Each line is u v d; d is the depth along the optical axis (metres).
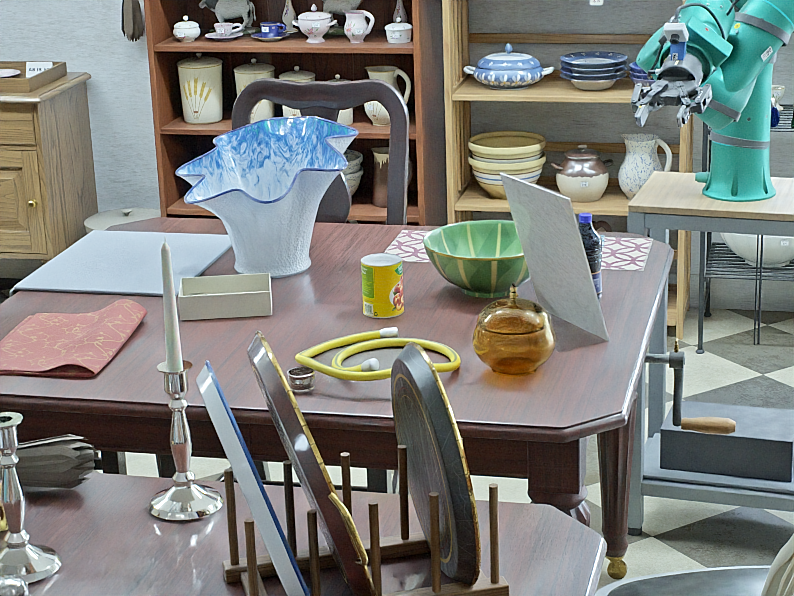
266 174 3.490
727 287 5.392
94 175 5.766
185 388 2.317
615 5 5.206
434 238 3.292
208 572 2.190
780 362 4.950
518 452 2.723
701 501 3.842
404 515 2.204
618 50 5.248
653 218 3.672
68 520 2.351
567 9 5.244
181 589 2.149
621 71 5.043
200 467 4.375
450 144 5.132
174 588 2.152
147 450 2.876
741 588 2.436
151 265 3.449
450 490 1.977
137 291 3.290
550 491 2.719
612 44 5.246
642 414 3.828
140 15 5.522
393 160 3.820
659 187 3.808
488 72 5.100
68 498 2.419
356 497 2.390
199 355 2.962
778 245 4.922
